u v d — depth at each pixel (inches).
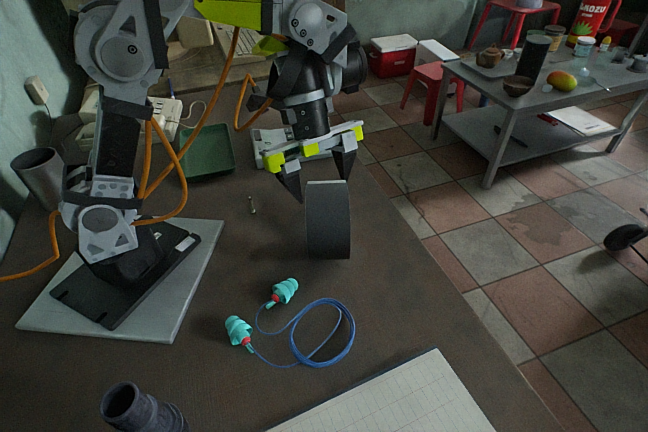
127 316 18.94
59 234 24.14
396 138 85.64
